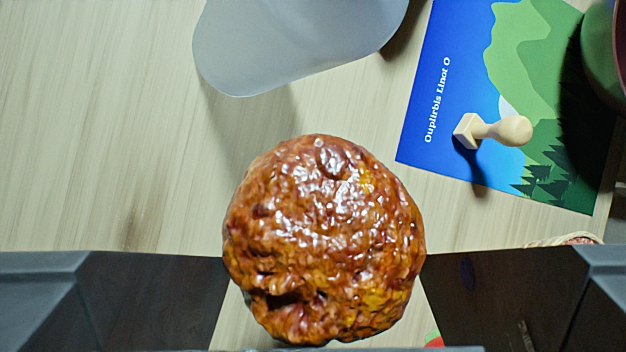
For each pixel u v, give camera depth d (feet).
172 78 0.826
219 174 0.887
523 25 1.243
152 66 0.808
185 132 0.848
